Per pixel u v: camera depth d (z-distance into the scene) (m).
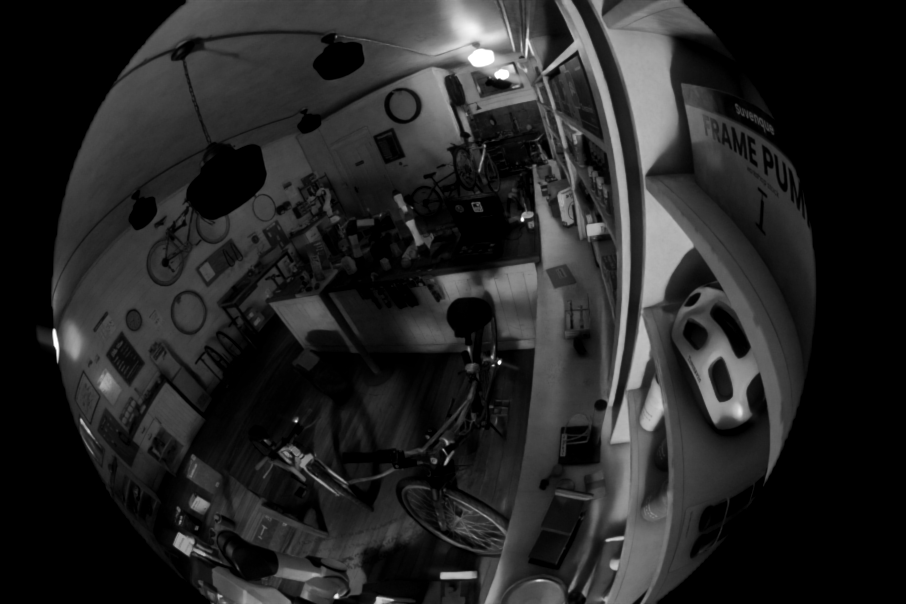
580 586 0.403
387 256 2.568
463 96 5.033
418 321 2.491
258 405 2.909
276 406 2.799
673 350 0.330
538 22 0.793
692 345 0.277
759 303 0.100
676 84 0.202
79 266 1.154
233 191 0.880
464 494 0.975
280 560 0.403
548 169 2.974
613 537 0.494
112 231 1.771
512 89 5.505
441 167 5.337
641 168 0.309
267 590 0.281
